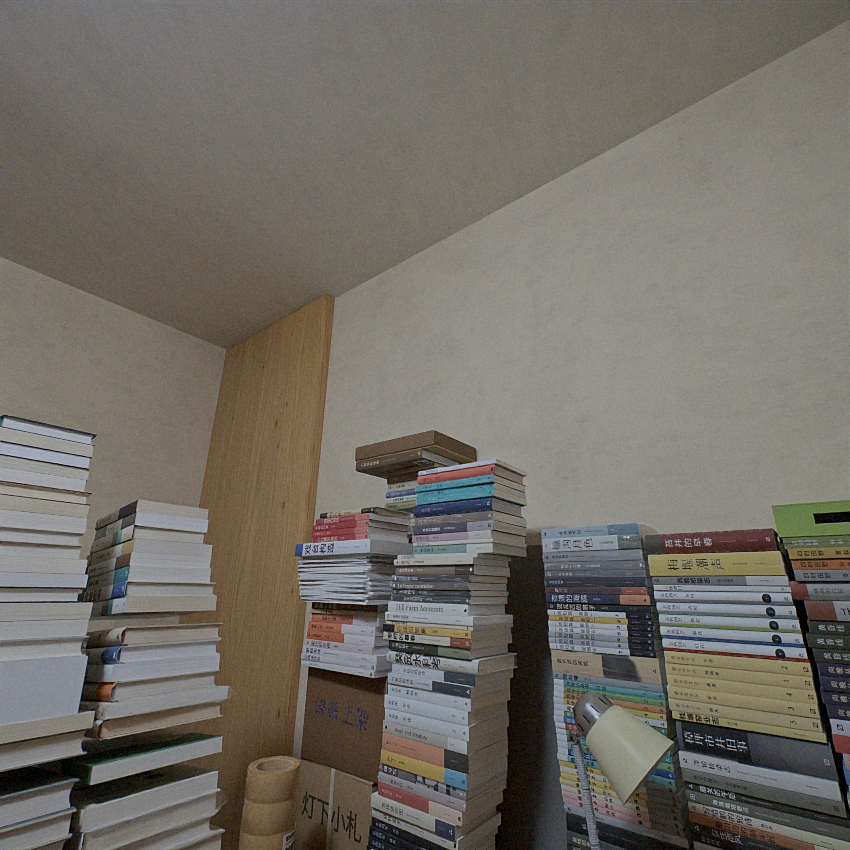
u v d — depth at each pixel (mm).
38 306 2000
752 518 953
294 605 1698
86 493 844
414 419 1635
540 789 1004
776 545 847
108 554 942
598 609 944
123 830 720
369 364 1877
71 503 819
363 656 1050
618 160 1388
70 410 2016
